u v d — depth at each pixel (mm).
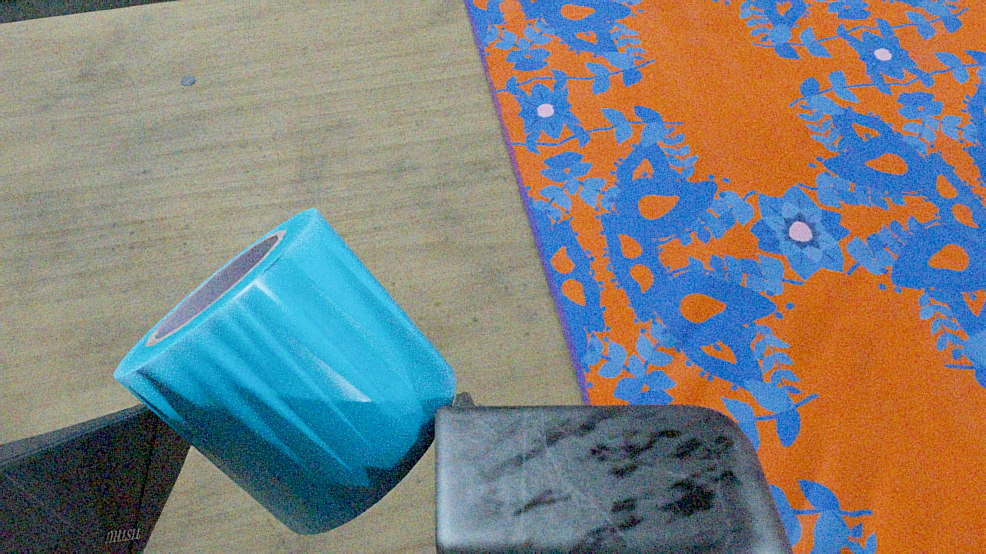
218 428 117
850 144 342
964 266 306
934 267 306
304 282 118
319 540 246
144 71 367
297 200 323
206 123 348
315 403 118
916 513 251
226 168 333
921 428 267
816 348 285
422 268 305
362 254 308
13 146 339
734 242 311
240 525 248
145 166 333
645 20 389
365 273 136
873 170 334
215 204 322
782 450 263
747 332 288
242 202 323
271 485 124
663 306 294
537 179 329
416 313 293
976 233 315
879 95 360
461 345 285
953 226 317
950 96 359
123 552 126
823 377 278
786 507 252
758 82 364
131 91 359
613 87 361
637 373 278
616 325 289
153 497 136
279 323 114
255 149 339
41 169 332
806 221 318
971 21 390
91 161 335
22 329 288
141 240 311
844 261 307
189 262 305
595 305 294
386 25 386
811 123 349
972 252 310
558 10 392
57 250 308
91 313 292
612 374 278
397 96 358
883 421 269
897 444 264
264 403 115
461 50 376
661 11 393
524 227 316
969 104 356
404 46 378
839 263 306
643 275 302
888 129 348
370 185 328
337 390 120
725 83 364
